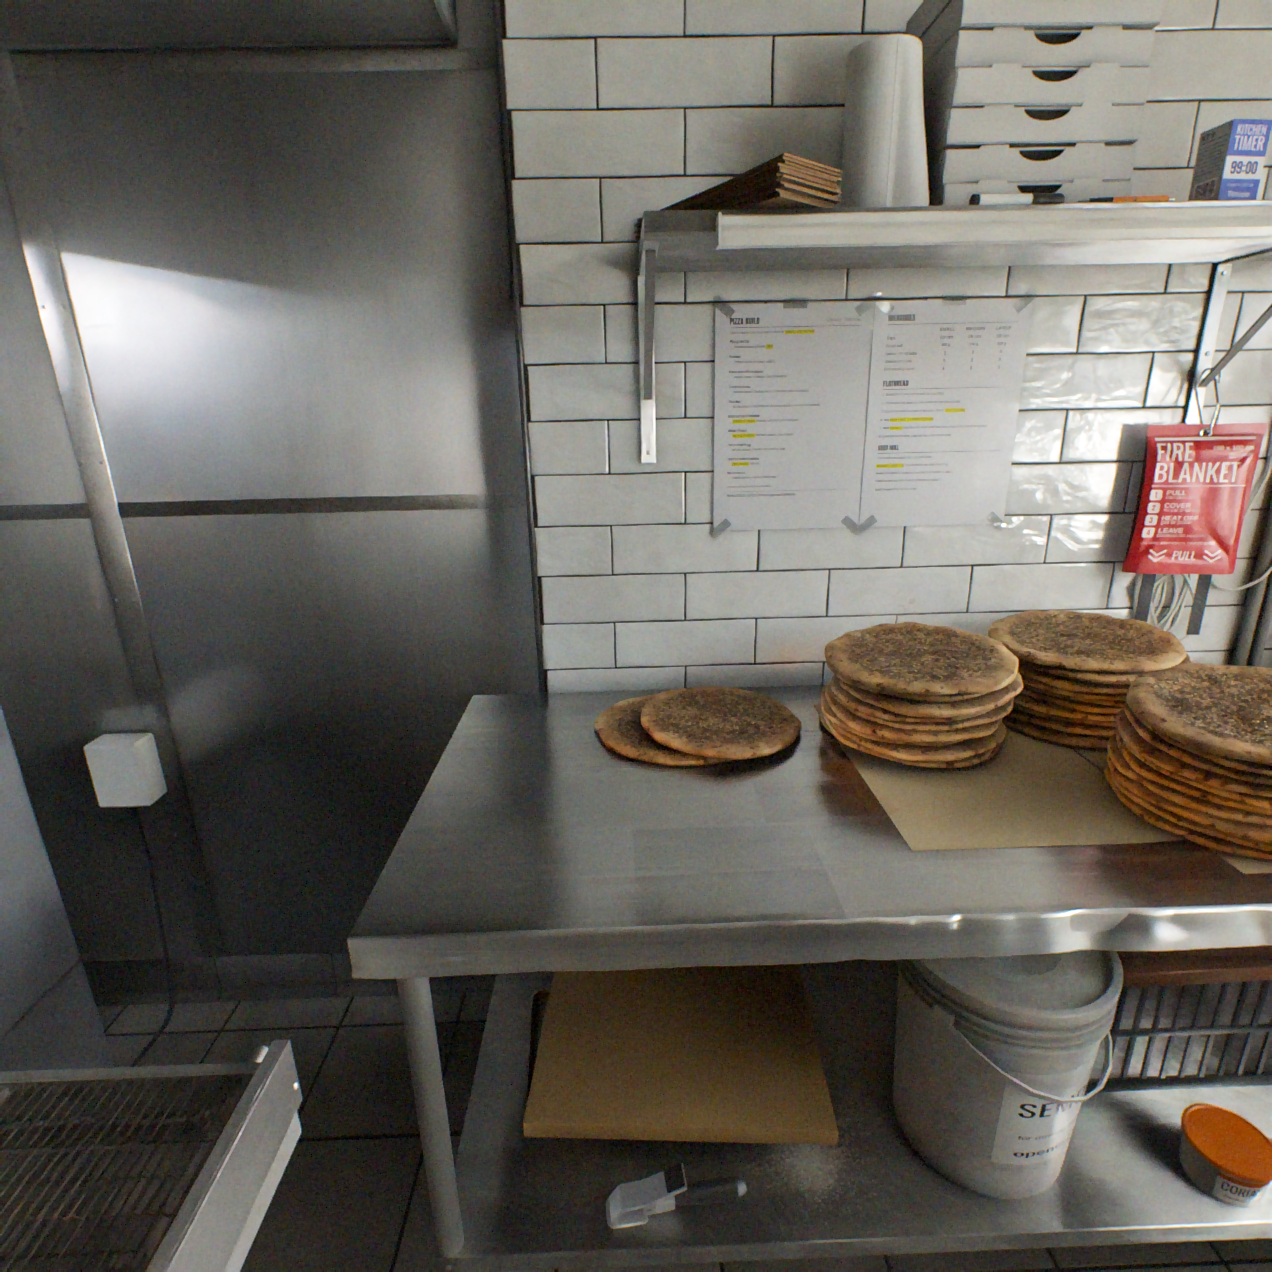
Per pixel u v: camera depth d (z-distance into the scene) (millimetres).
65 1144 682
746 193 997
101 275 1394
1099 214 1000
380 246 1391
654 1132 1156
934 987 1041
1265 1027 1215
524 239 1289
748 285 1320
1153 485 1395
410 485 1530
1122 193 1081
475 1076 1309
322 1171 1463
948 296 1337
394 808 1764
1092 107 1046
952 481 1434
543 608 1497
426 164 1351
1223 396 1403
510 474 1528
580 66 1211
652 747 1260
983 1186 1084
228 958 1887
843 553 1478
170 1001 1809
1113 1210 1068
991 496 1445
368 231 1382
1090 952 1065
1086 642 1310
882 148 1069
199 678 1649
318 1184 1438
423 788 1750
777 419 1390
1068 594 1517
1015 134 1055
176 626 1610
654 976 1460
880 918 836
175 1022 1836
